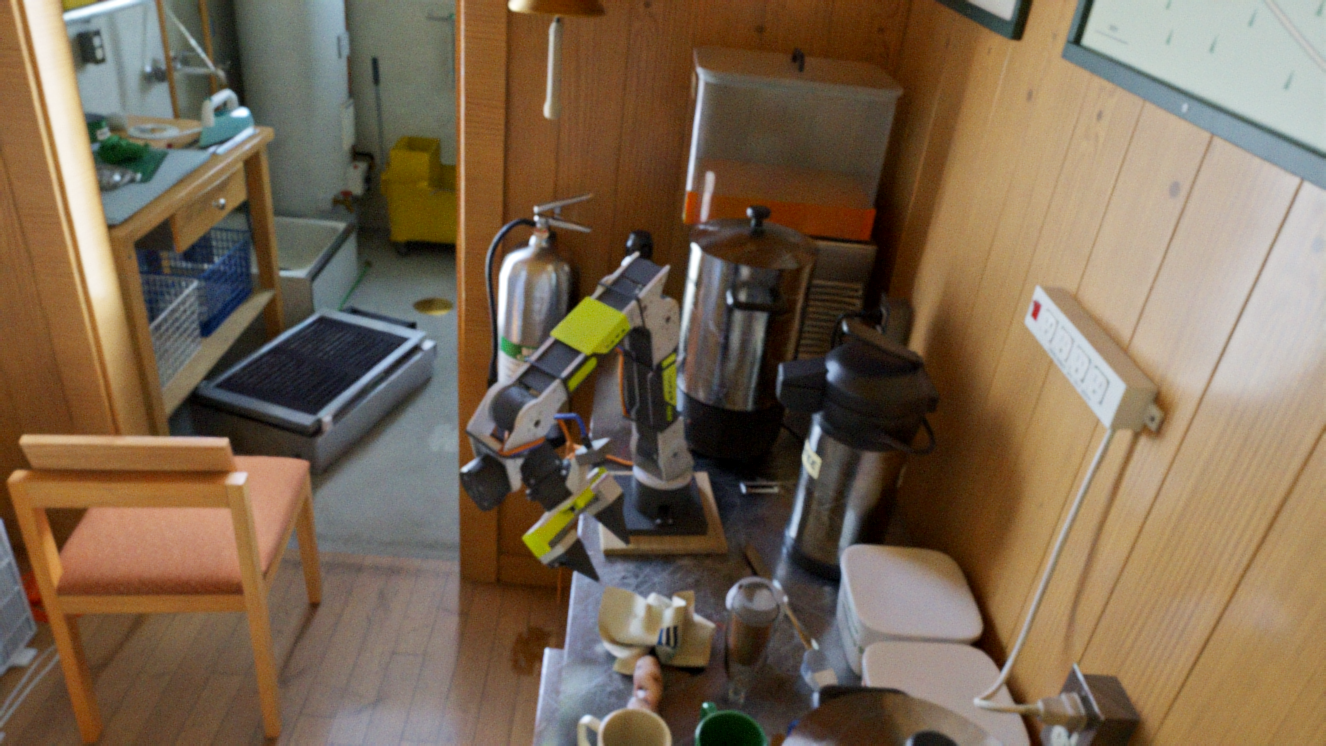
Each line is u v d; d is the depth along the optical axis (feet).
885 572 4.183
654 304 3.916
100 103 10.180
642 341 4.140
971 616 3.985
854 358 4.258
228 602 6.134
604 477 3.989
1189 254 2.833
